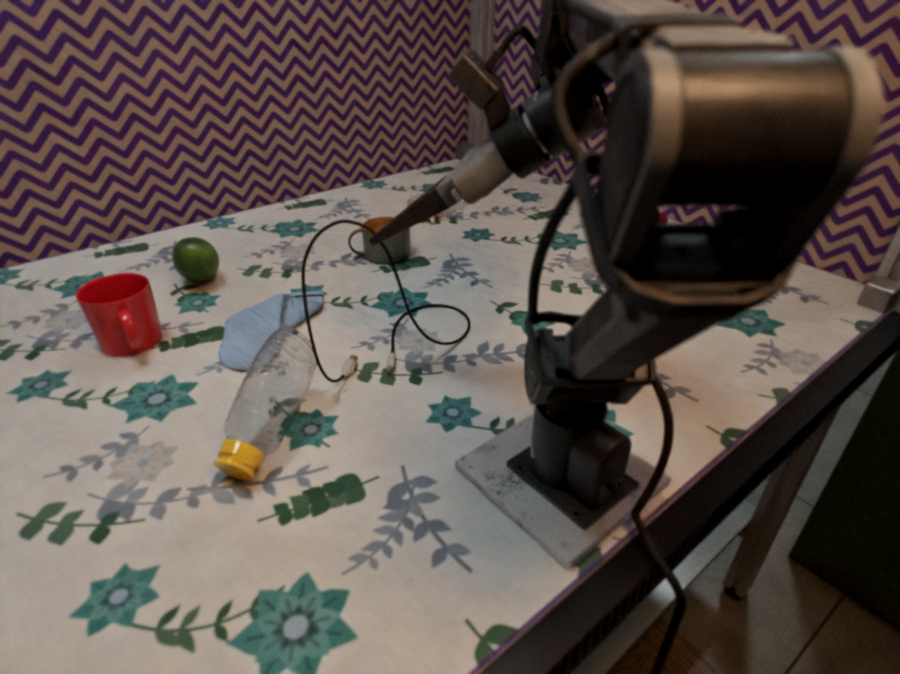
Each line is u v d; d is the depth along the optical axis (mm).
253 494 553
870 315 826
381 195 1227
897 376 1052
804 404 669
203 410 653
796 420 646
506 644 434
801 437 664
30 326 797
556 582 477
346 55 1151
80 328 793
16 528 522
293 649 431
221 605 460
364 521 527
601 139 1184
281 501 546
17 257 948
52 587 474
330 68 1142
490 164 509
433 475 573
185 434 621
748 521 1164
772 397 675
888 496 1138
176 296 867
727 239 268
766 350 754
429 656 427
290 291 881
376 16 1156
